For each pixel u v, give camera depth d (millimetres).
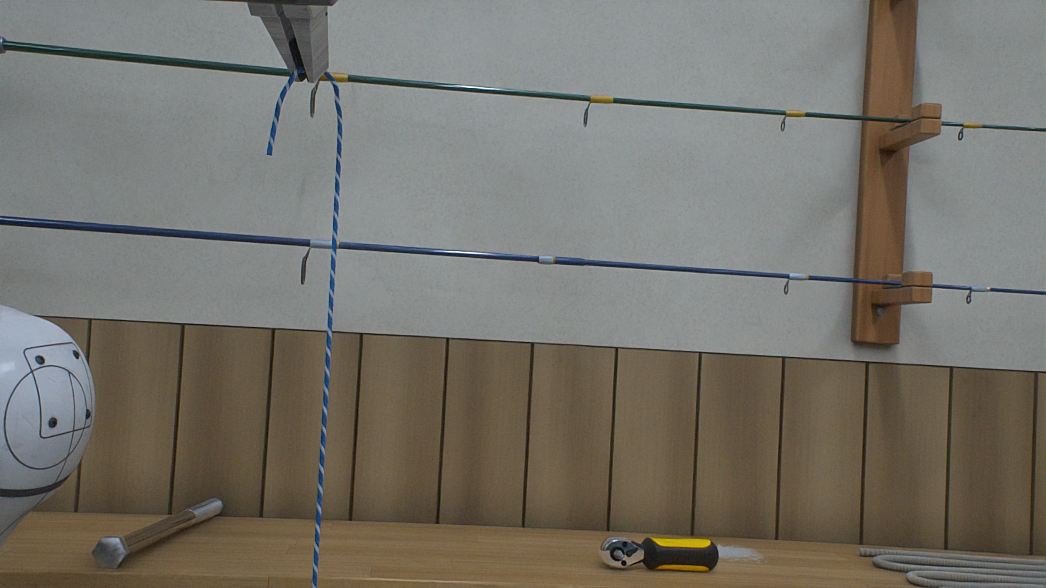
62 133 1258
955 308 1338
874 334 1312
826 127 1330
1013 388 1340
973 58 1346
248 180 1273
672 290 1310
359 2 1288
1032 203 1348
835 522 1319
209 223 1268
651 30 1315
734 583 1043
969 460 1334
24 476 555
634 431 1302
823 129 1330
